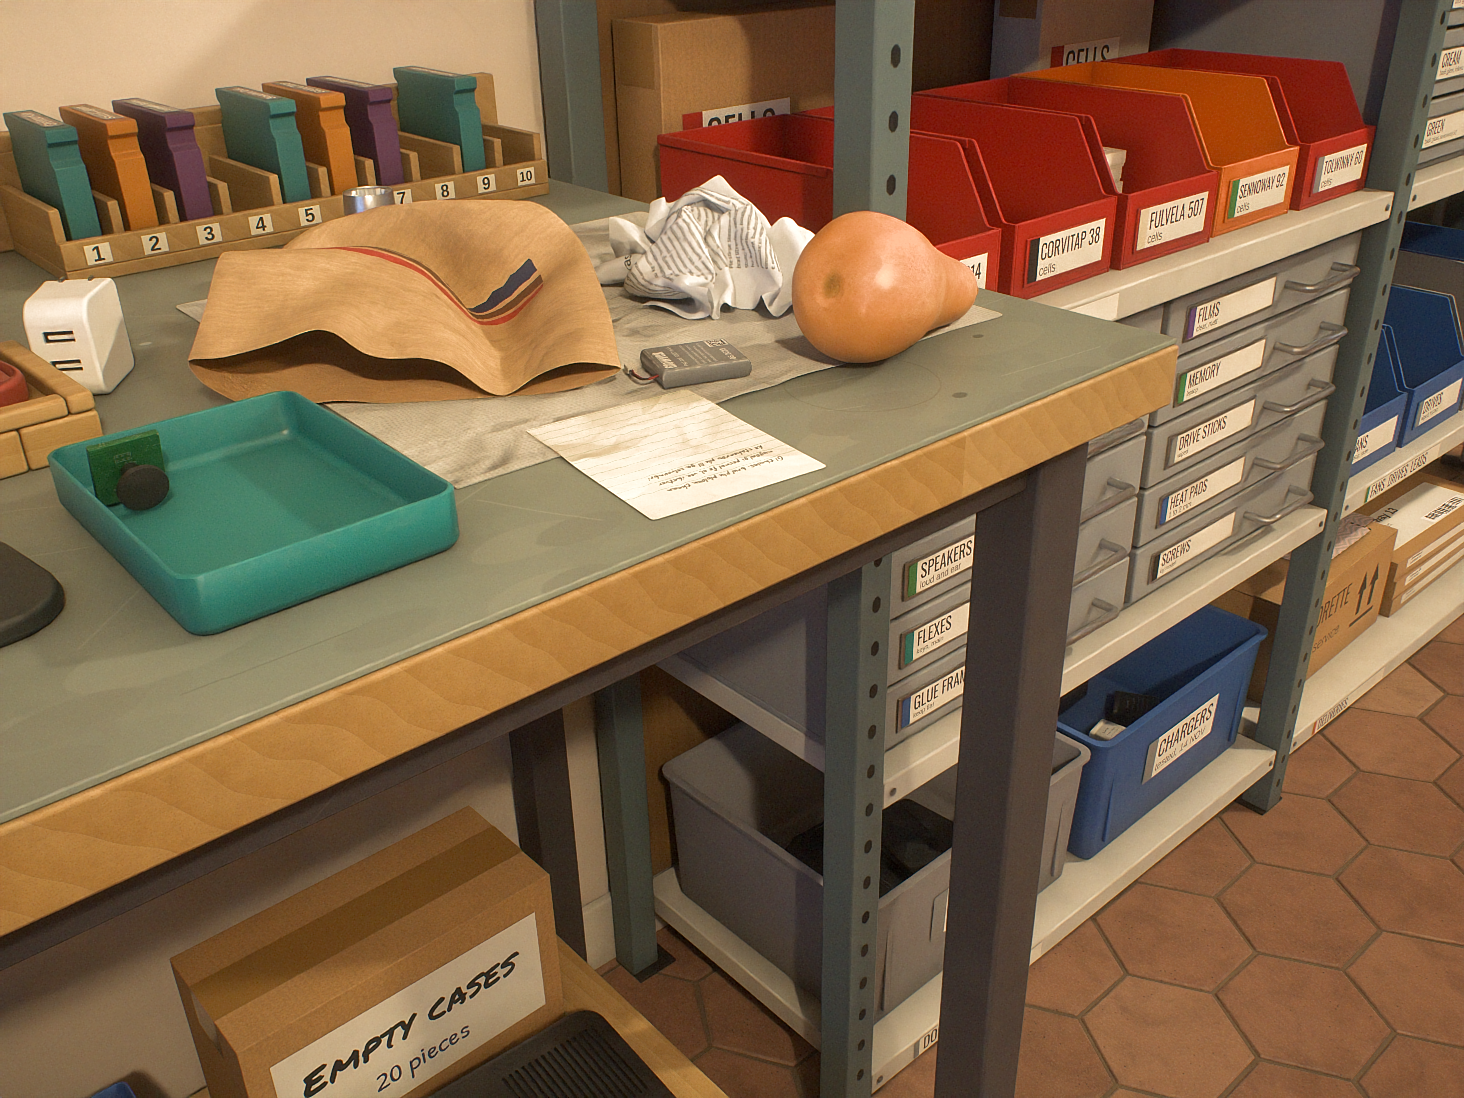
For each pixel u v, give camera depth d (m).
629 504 0.470
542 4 1.011
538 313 0.627
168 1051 1.142
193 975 1.023
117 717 0.357
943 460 0.528
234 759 0.357
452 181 0.881
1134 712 1.667
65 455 0.474
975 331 0.638
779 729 1.148
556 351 0.575
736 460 0.503
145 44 0.860
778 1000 1.304
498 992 1.124
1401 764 1.777
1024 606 0.674
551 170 1.074
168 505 0.474
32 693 0.369
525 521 0.460
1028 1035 1.379
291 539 0.447
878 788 1.053
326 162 0.836
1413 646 1.877
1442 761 1.781
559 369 0.590
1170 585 1.340
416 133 0.934
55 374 0.532
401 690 0.386
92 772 0.335
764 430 0.531
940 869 1.237
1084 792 1.427
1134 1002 1.416
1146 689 1.739
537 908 1.123
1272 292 1.259
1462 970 1.446
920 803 1.560
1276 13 1.392
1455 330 1.705
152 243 0.767
